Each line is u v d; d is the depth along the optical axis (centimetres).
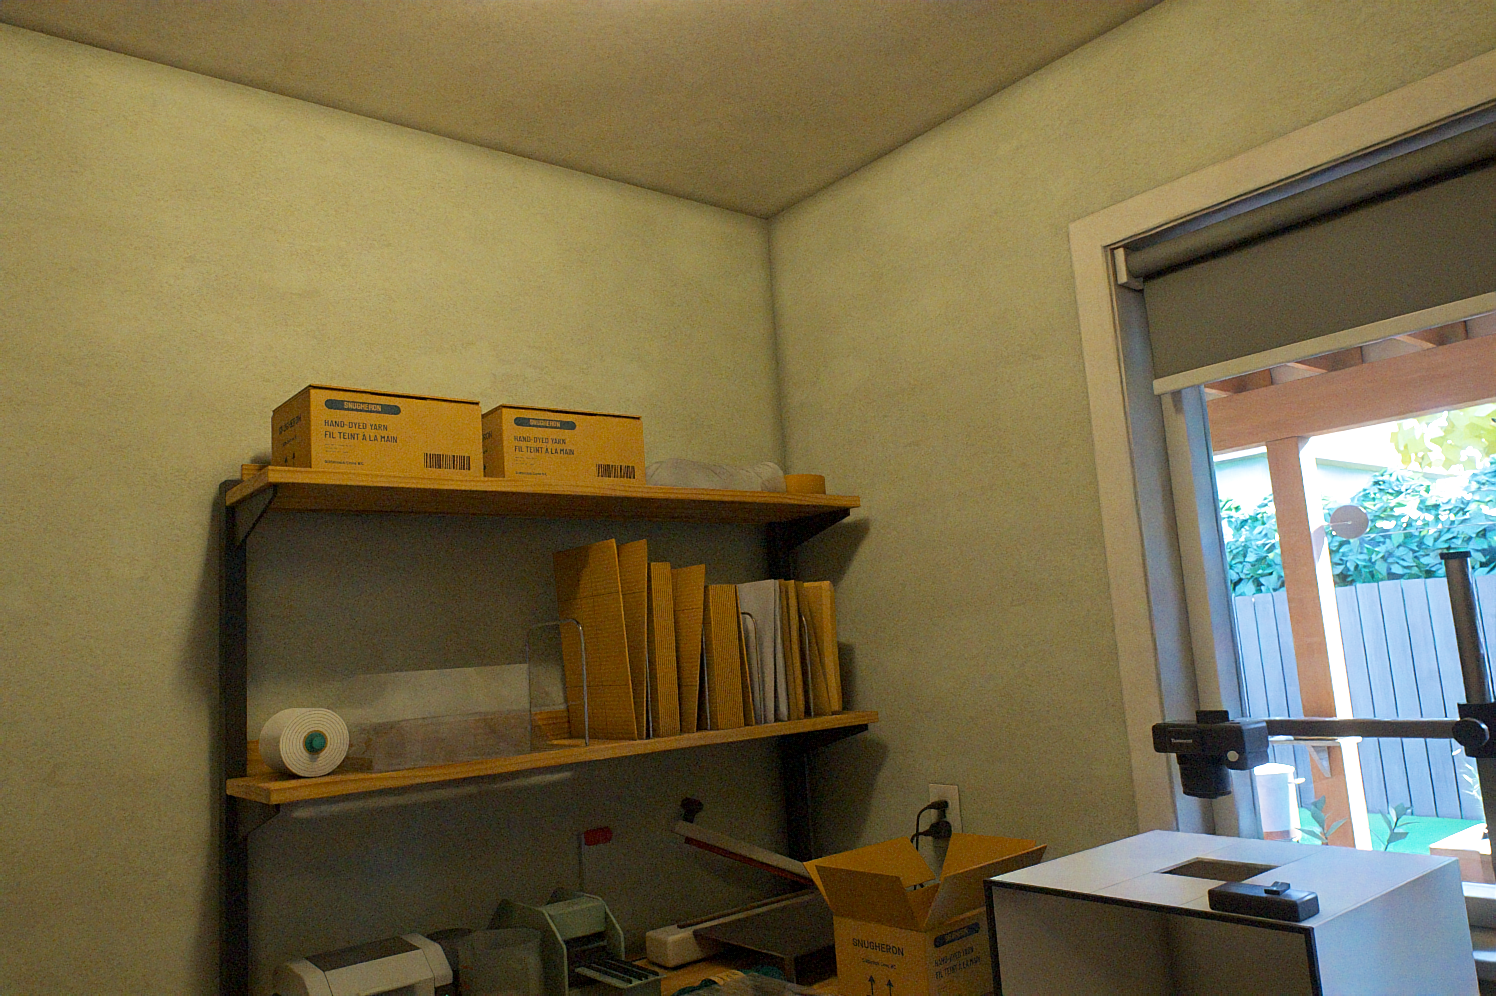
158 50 166.7
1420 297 146.3
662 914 203.5
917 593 208.8
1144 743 168.9
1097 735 177.1
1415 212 147.1
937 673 204.2
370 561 179.0
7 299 152.4
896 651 212.6
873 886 157.2
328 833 168.4
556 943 158.5
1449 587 124.7
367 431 154.8
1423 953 119.6
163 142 168.7
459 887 180.0
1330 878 123.9
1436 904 123.7
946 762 201.7
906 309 213.7
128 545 157.2
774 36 174.6
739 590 205.2
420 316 191.3
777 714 195.8
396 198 191.9
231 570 159.8
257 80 176.8
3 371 150.8
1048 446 186.5
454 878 179.7
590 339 213.2
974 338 200.0
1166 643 171.1
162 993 151.3
